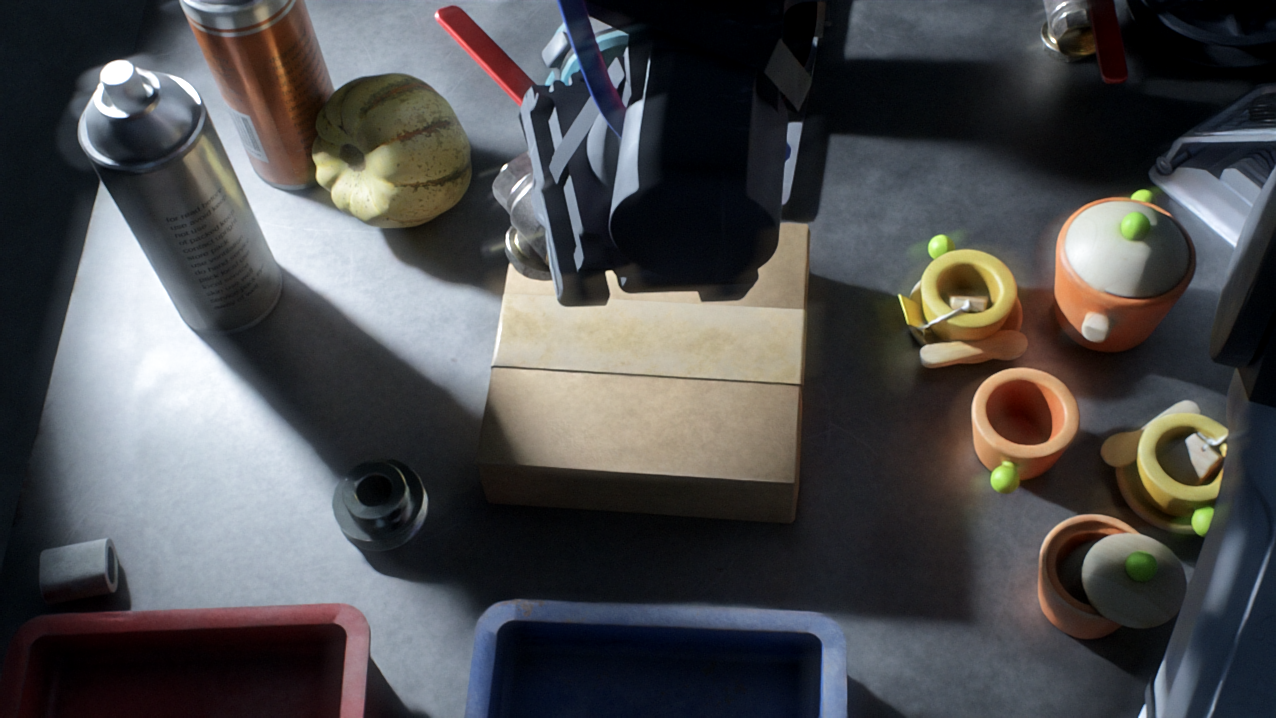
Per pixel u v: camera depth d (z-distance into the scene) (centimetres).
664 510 82.2
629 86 56.2
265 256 88.8
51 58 221.3
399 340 89.8
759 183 49.0
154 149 76.8
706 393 81.1
